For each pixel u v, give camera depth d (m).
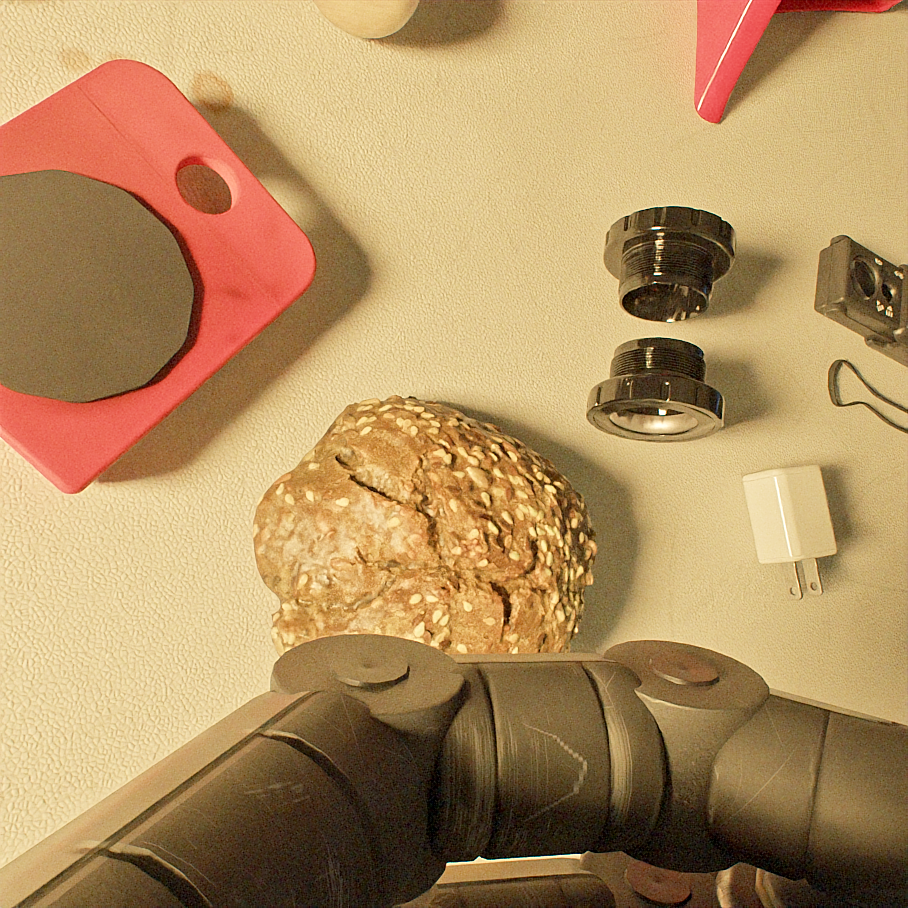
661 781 0.109
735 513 0.384
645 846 0.114
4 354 0.229
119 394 0.244
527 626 0.279
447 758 0.103
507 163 0.352
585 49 0.382
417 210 0.327
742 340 0.404
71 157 0.248
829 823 0.104
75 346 0.238
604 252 0.351
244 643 0.270
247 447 0.280
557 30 0.376
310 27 0.316
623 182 0.382
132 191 0.254
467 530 0.265
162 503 0.265
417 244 0.324
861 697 0.404
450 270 0.330
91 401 0.238
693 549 0.369
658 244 0.336
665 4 0.411
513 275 0.344
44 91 0.268
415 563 0.265
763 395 0.405
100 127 0.253
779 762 0.107
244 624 0.271
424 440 0.275
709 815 0.111
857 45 0.481
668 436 0.347
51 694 0.243
